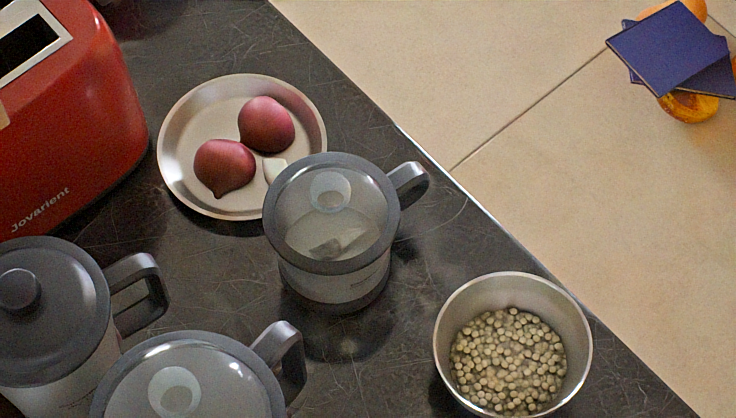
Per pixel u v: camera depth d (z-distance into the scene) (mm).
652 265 2131
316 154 1120
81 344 985
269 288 1177
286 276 1151
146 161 1237
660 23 2243
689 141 2235
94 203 1209
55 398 1019
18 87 1051
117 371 923
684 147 2230
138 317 1110
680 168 2212
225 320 1164
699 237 2153
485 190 2195
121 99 1138
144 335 1158
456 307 1127
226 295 1175
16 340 977
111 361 1056
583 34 2336
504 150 2230
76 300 993
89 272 1012
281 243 1081
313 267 1072
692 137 2239
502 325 1140
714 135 2240
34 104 1052
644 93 2279
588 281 2119
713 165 2214
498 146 2233
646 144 2233
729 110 2263
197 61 1288
